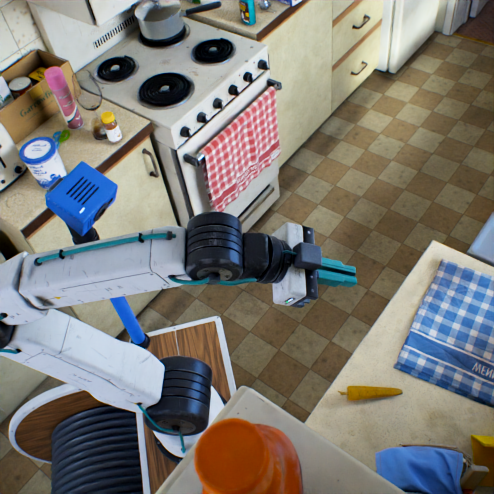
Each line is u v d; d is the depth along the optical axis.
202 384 1.151
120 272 0.774
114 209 2.012
